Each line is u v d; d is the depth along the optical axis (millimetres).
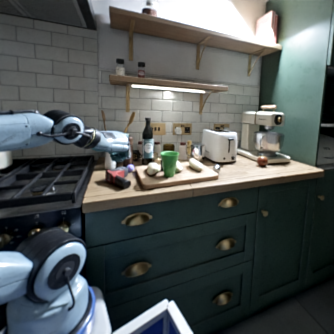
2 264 369
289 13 1343
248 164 1169
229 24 1451
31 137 395
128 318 789
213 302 940
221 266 940
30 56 1006
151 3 1079
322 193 1209
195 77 1390
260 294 1086
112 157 654
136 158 1118
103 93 1159
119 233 727
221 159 1137
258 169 1076
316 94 1160
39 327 410
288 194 1086
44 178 855
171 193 750
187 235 845
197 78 1397
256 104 1624
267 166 1143
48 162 1036
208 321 946
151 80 1058
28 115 399
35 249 436
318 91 1149
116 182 763
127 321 789
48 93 1053
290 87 1335
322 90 1126
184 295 885
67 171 856
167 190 750
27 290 396
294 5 1305
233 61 1500
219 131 1232
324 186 1209
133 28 1121
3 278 364
